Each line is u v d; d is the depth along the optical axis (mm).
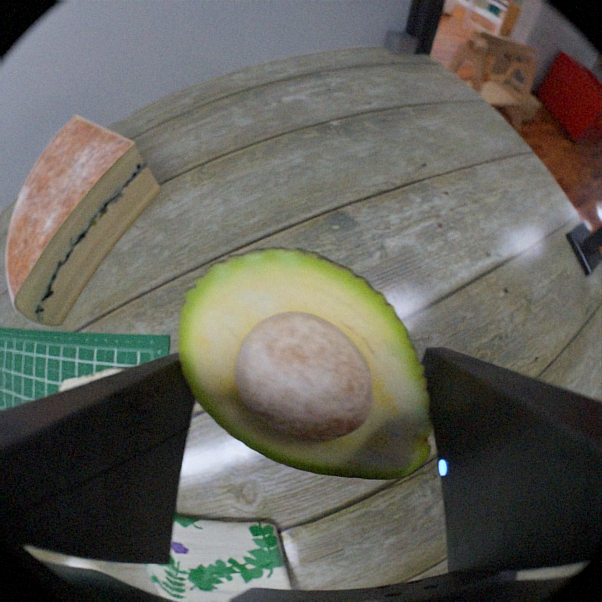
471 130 297
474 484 50
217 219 256
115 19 162
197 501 189
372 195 262
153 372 69
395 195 263
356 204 259
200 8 209
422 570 165
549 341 221
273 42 306
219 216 257
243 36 279
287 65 333
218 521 178
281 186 265
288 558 175
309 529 184
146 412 63
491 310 231
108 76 236
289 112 297
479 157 282
